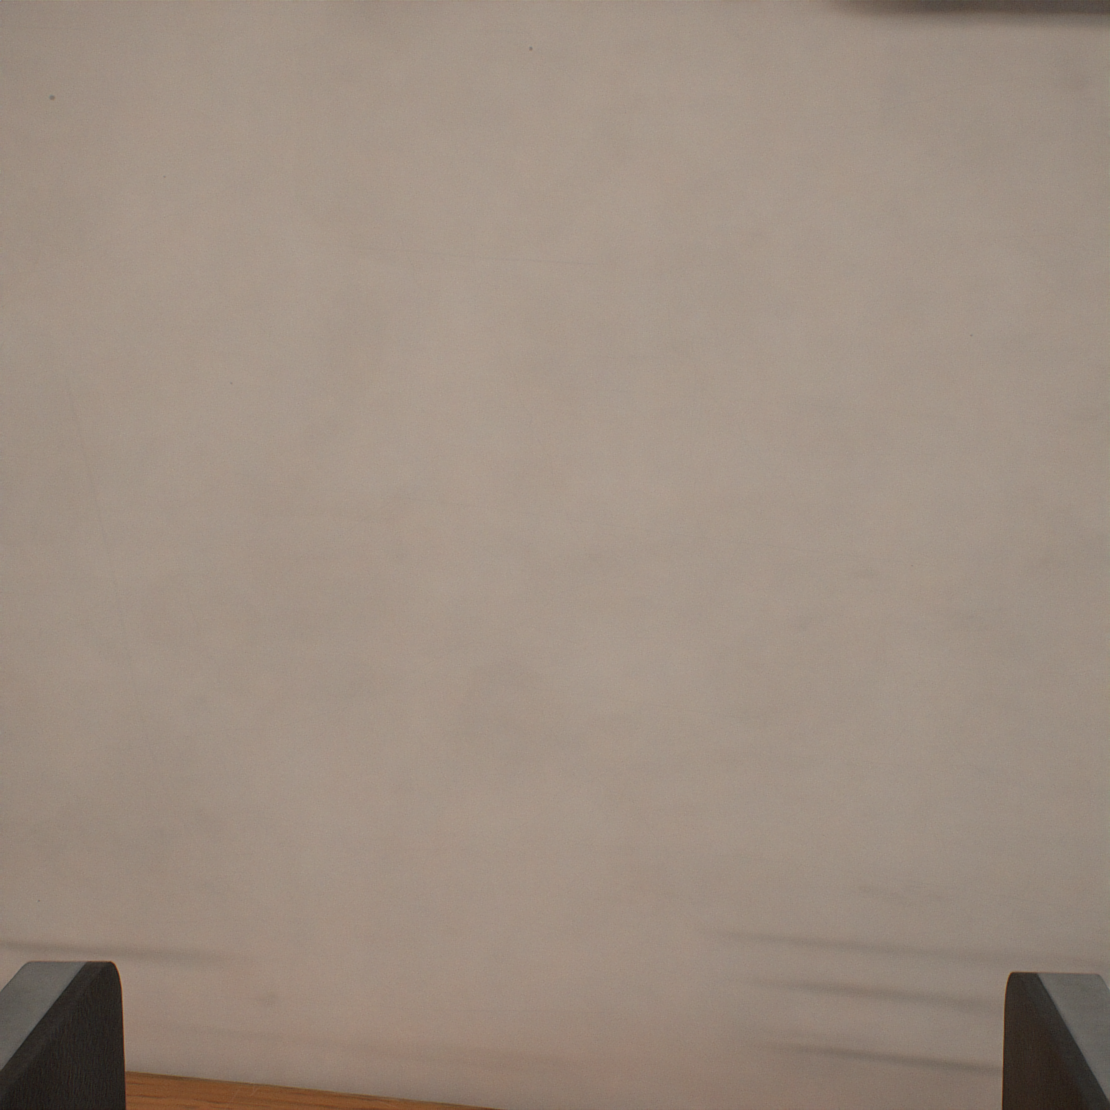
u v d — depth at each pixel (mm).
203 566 463
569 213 406
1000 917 470
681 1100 514
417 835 489
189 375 440
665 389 421
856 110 386
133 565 466
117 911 518
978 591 430
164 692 482
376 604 459
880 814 462
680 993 498
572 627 453
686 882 481
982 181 389
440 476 441
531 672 461
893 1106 502
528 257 412
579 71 392
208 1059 537
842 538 430
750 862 475
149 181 420
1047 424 410
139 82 410
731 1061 505
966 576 429
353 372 432
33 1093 131
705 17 383
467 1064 521
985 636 435
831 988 488
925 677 443
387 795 485
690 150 396
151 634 475
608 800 474
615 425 427
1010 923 470
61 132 418
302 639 468
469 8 390
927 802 458
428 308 422
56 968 146
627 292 412
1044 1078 135
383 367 430
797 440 421
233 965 520
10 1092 126
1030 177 387
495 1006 510
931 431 415
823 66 384
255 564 460
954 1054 491
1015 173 387
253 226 420
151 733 489
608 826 478
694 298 410
